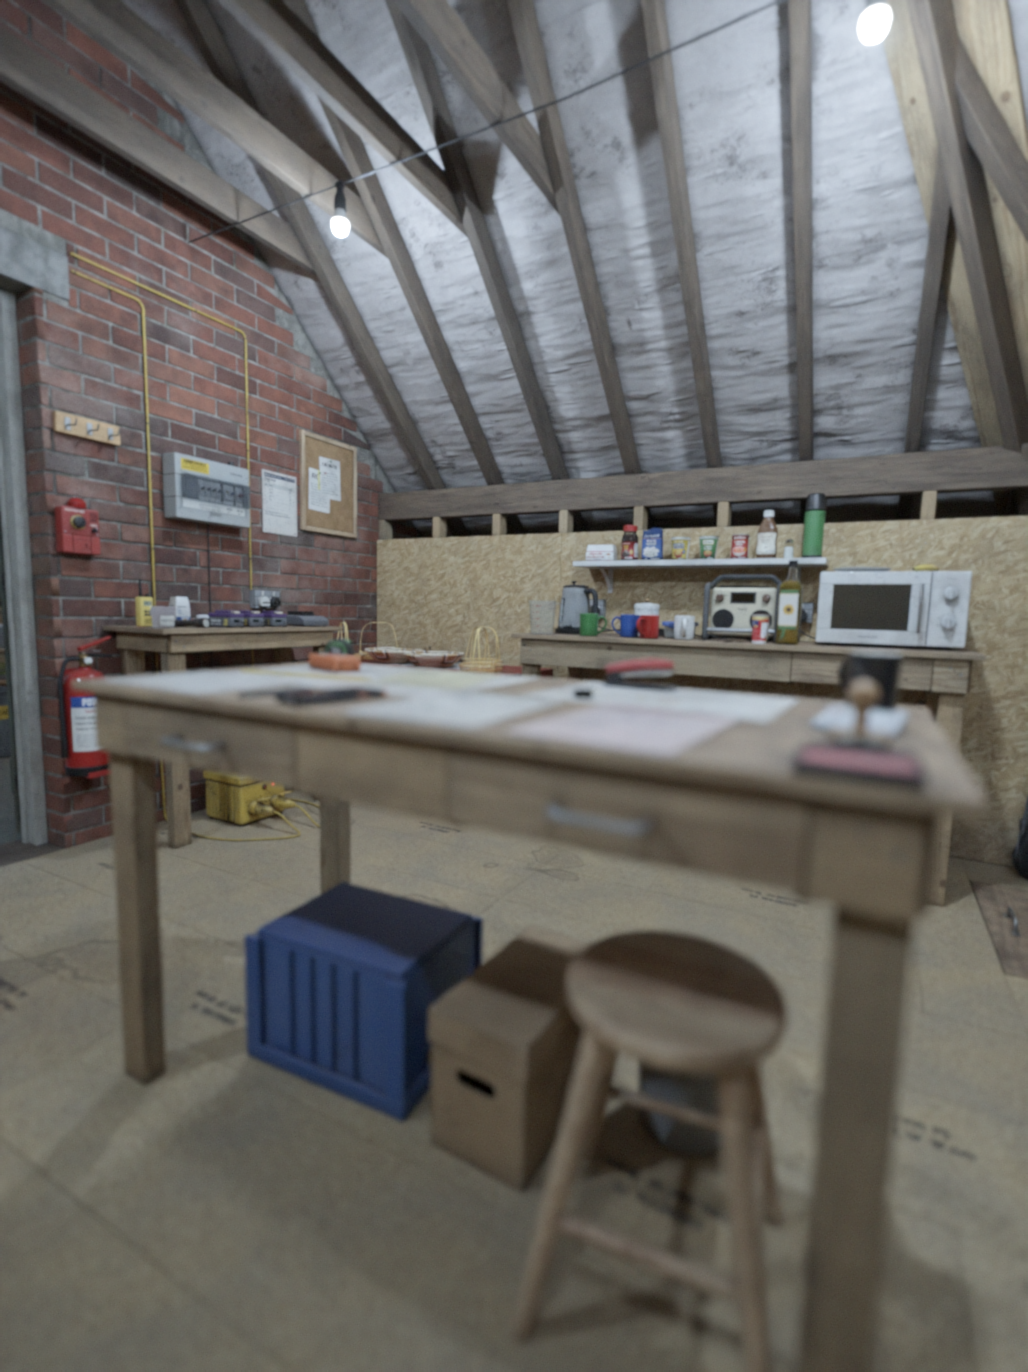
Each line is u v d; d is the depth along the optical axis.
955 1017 1.554
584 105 2.178
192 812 2.924
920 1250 0.977
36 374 2.277
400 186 2.582
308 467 3.347
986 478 2.463
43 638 2.412
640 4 1.943
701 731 0.817
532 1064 1.038
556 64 2.121
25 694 2.418
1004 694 2.486
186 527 2.794
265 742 0.982
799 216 2.137
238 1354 0.818
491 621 3.540
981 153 1.852
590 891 2.204
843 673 1.119
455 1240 0.974
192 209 2.712
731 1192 0.761
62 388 2.339
